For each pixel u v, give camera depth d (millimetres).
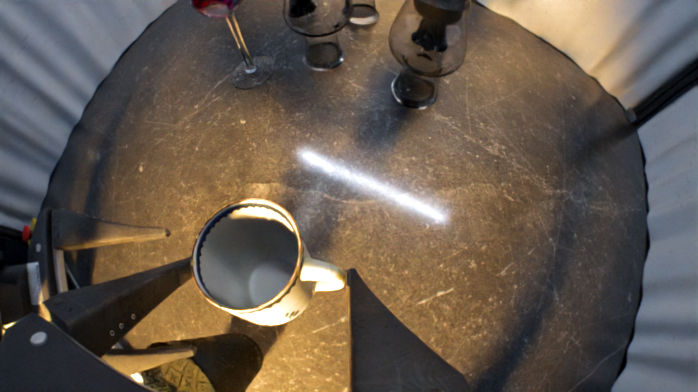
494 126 347
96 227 108
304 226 313
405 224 311
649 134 305
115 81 424
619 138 347
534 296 276
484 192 319
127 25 412
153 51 438
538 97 366
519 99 363
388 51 390
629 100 345
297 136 347
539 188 318
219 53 407
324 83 371
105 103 404
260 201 144
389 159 334
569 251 289
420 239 305
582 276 276
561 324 259
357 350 62
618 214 299
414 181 325
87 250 306
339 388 257
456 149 336
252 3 457
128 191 334
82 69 350
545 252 292
